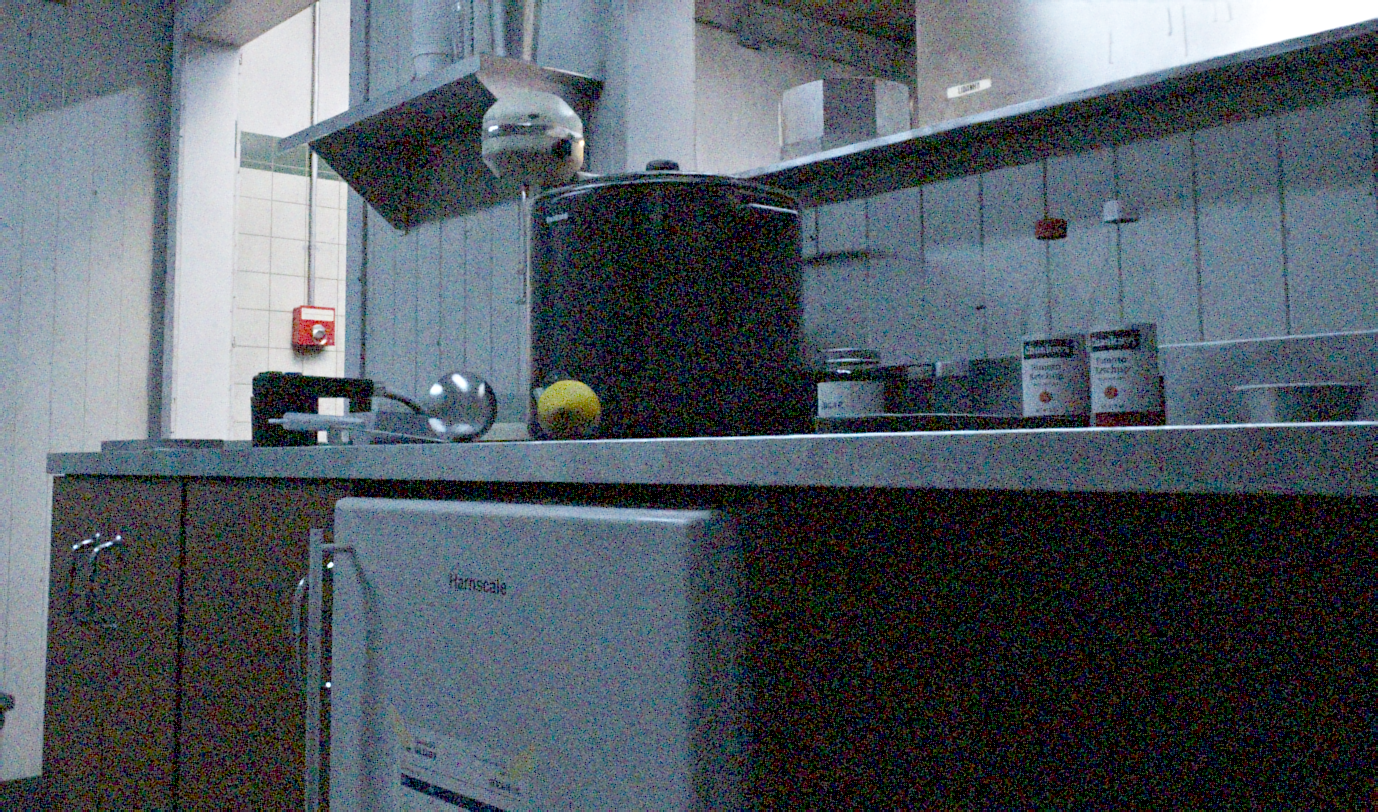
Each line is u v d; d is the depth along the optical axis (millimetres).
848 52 5481
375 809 1249
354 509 1317
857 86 2078
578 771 1014
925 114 4326
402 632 1230
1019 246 1496
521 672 1080
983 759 1078
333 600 1341
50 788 2104
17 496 3292
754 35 5060
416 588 1216
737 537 958
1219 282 1314
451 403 1337
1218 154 1323
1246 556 1263
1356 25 1164
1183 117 1354
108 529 1967
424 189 2534
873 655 1003
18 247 3342
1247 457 651
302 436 1844
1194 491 671
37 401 3340
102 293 3465
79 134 3461
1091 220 1428
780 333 1501
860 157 1629
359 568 1301
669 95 2128
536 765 1054
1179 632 1290
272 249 3779
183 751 1694
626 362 1441
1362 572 1183
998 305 1513
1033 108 1415
